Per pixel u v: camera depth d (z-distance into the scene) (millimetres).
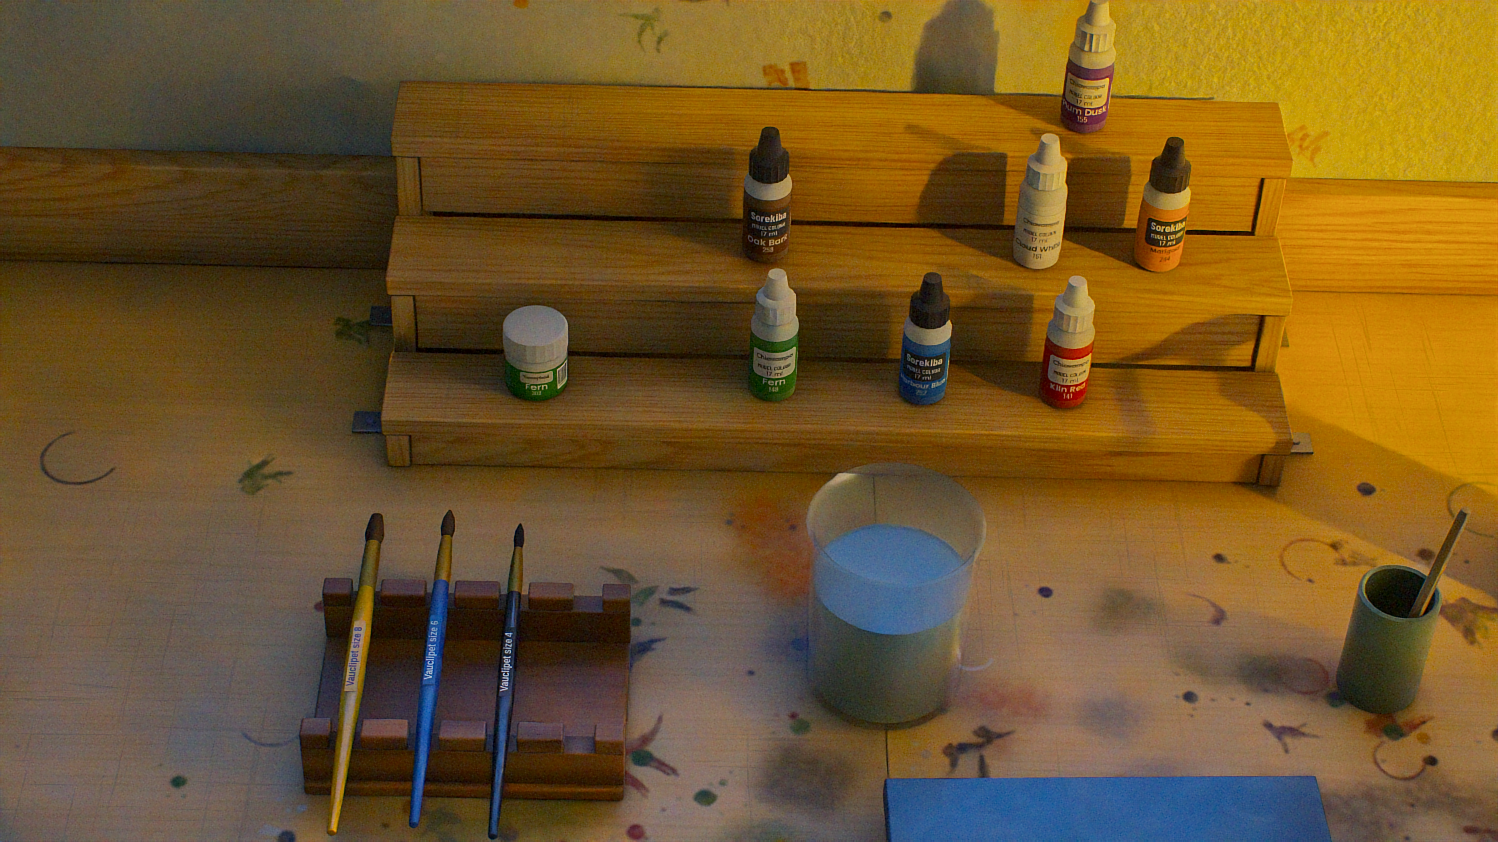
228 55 1511
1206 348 1482
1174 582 1416
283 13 1493
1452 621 1401
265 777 1300
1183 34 1503
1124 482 1472
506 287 1451
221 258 1580
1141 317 1467
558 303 1461
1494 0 1488
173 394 1501
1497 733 1344
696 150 1459
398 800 1292
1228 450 1454
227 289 1569
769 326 1426
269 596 1388
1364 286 1595
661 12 1493
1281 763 1326
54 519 1425
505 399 1453
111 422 1482
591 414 1446
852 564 1323
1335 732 1342
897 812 1264
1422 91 1528
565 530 1431
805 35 1503
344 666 1343
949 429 1446
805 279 1457
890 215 1491
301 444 1474
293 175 1541
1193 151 1468
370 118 1539
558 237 1477
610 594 1342
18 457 1459
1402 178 1568
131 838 1270
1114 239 1491
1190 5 1490
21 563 1401
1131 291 1458
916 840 1252
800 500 1453
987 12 1493
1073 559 1426
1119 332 1474
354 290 1572
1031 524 1445
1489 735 1344
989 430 1447
